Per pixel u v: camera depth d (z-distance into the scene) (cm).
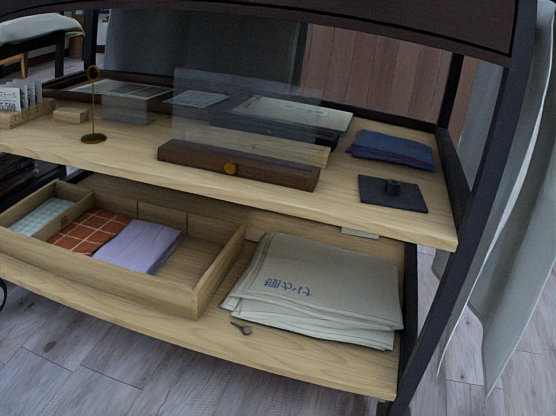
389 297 81.0
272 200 54.1
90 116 76.0
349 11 42.2
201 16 97.4
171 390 81.7
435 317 56.0
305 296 79.7
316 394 85.9
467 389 90.0
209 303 78.2
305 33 100.0
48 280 76.2
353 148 72.8
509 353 55.2
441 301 54.8
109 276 74.2
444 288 53.8
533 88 52.7
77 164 58.8
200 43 100.8
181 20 98.0
